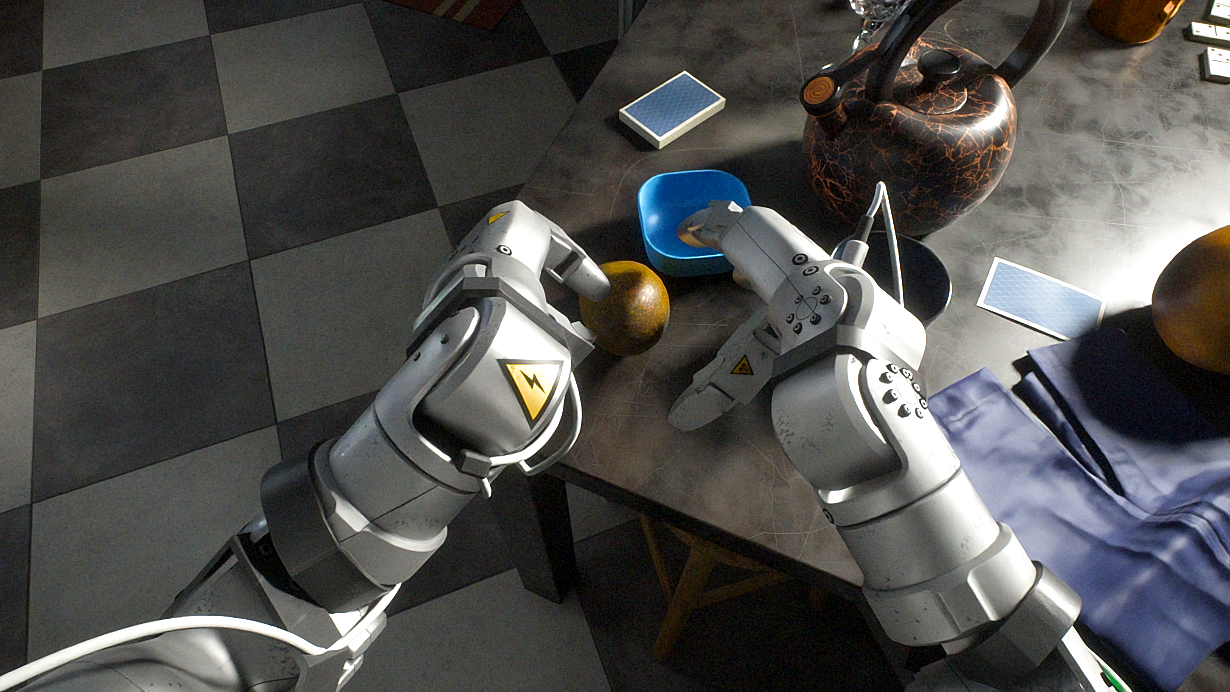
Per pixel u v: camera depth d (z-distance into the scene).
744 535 0.514
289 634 0.252
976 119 0.562
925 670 0.300
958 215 0.607
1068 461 0.535
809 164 0.638
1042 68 0.784
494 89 1.901
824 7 0.844
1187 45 0.803
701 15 0.837
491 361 0.267
